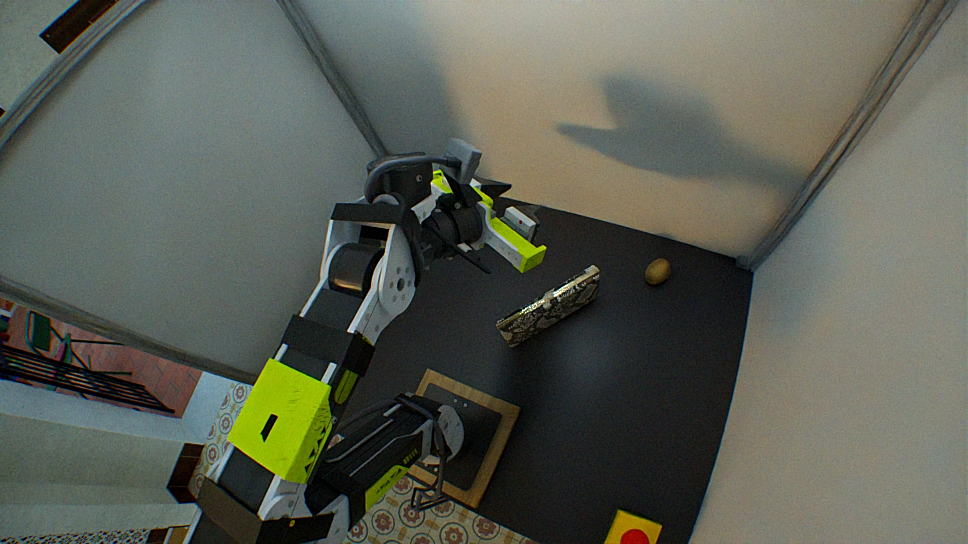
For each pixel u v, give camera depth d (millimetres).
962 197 153
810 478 251
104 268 372
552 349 646
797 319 387
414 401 478
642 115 463
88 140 313
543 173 681
